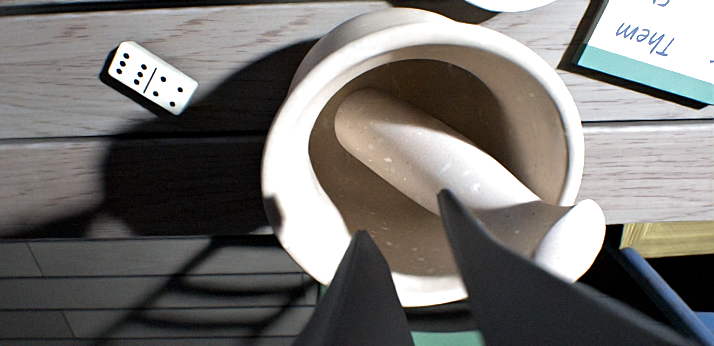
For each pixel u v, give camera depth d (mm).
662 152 250
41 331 1388
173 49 220
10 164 252
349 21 164
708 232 648
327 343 58
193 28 215
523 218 119
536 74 109
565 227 105
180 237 1205
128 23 213
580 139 118
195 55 222
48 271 1258
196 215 271
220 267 1249
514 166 146
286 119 114
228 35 217
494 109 170
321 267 142
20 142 250
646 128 243
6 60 222
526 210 120
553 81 109
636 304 1335
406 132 150
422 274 155
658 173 257
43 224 274
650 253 675
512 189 126
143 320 1360
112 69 213
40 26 214
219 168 254
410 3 210
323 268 143
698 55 214
